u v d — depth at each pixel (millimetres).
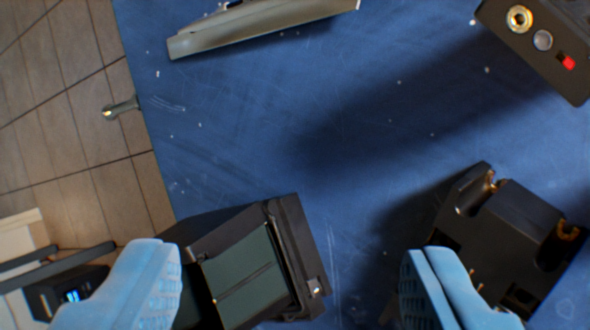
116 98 1890
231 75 429
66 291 1986
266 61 405
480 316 94
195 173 478
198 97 457
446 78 323
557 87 168
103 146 2001
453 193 287
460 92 320
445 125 329
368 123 363
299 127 398
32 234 2436
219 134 450
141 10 483
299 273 398
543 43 169
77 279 2033
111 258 2138
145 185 1879
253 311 381
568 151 285
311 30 376
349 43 360
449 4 314
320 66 377
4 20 2377
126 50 507
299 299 392
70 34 2012
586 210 283
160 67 480
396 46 340
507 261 274
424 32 327
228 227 375
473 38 309
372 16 346
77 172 2171
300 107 394
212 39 419
